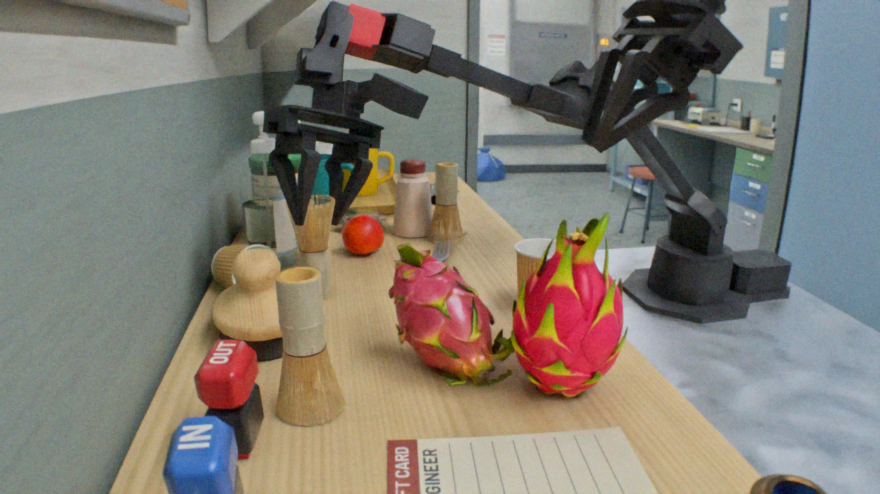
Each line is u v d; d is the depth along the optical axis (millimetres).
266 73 1228
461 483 340
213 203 718
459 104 1326
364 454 368
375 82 515
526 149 5717
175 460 249
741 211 2972
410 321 450
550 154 5776
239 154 924
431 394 440
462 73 610
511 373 431
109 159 374
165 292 497
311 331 384
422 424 402
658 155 730
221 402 333
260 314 478
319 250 597
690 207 765
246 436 347
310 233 581
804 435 502
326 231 591
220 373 332
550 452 368
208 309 584
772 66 3196
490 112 5532
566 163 5837
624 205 4543
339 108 550
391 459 362
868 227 1266
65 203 304
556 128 5696
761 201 2797
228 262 597
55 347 282
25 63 253
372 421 405
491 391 444
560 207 4448
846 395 562
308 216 593
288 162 556
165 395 425
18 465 229
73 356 303
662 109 375
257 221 664
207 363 336
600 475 343
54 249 289
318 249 596
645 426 393
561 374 398
